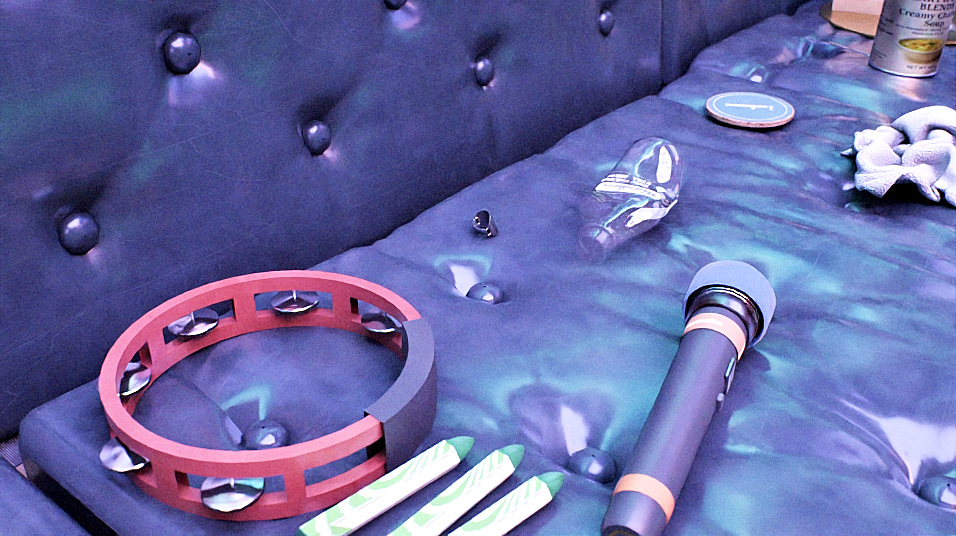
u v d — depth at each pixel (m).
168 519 0.522
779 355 0.654
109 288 0.694
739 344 0.606
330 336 0.676
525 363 0.648
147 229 0.701
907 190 0.888
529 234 0.808
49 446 0.579
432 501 0.510
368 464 0.546
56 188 0.641
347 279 0.663
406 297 0.720
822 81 1.144
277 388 0.642
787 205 0.849
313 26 0.768
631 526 0.481
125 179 0.680
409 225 0.829
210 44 0.717
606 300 0.720
